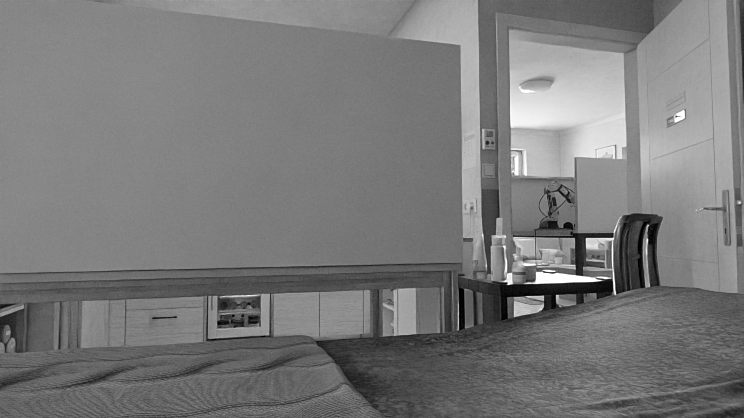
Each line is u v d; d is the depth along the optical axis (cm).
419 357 97.1
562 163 817.4
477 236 148.3
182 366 84.5
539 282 135.8
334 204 131.9
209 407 66.4
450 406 69.2
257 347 101.0
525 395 74.0
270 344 102.8
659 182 261.3
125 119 118.2
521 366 89.3
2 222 109.9
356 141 134.5
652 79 268.7
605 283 139.8
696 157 222.2
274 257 126.7
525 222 510.7
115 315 308.8
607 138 719.1
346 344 108.5
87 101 116.0
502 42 264.1
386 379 82.8
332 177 132.1
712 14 207.5
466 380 81.9
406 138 138.8
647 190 277.1
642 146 283.5
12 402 68.9
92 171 115.6
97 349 97.7
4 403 68.4
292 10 368.6
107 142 116.8
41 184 112.5
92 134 116.0
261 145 127.1
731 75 195.7
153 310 315.2
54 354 94.6
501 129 261.4
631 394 71.5
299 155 129.8
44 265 111.9
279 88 129.2
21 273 111.0
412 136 139.4
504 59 264.0
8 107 111.3
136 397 70.5
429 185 140.2
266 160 127.3
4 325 227.8
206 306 326.4
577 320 114.5
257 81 127.6
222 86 125.0
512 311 259.3
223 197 123.8
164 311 317.1
